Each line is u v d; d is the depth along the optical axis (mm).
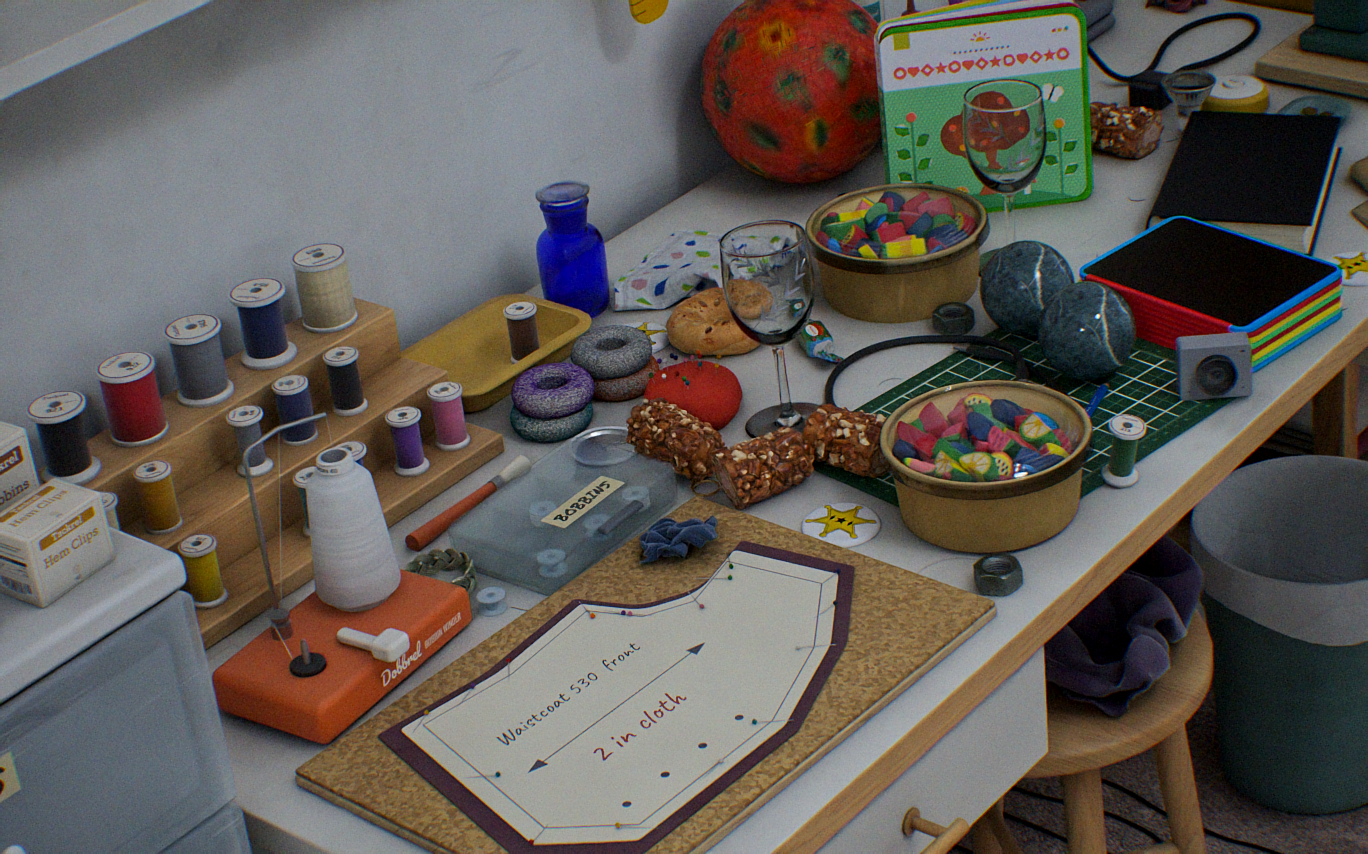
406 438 2040
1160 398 2055
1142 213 2346
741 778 1684
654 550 1908
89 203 1972
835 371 2144
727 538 1933
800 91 2363
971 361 2140
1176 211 2265
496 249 2332
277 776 1761
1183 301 2107
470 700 1788
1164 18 2735
